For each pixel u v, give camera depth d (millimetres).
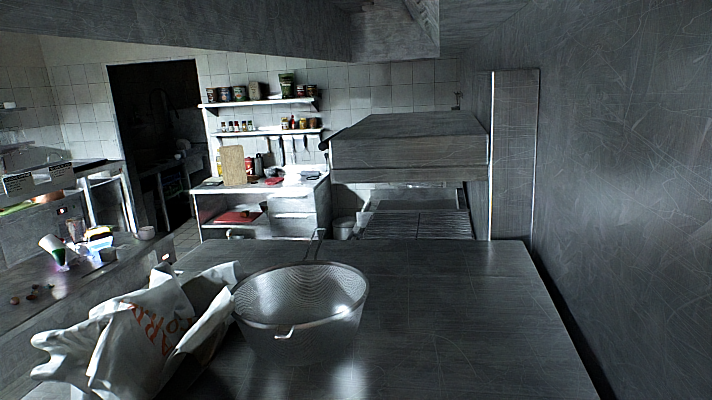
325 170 4570
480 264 798
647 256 400
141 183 5993
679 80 343
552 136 735
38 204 4002
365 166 928
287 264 652
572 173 625
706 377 312
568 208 647
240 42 1845
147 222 5381
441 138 886
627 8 436
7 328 1875
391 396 485
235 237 4843
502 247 867
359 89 4302
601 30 507
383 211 1534
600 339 521
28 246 3888
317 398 489
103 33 1092
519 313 632
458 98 3828
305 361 555
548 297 670
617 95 463
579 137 592
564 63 659
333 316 500
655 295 385
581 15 577
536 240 869
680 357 346
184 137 6840
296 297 657
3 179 2069
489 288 709
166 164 5713
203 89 4573
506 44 1228
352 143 919
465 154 886
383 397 484
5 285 2309
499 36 1369
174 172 6190
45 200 2480
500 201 896
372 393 492
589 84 550
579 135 592
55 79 4831
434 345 571
